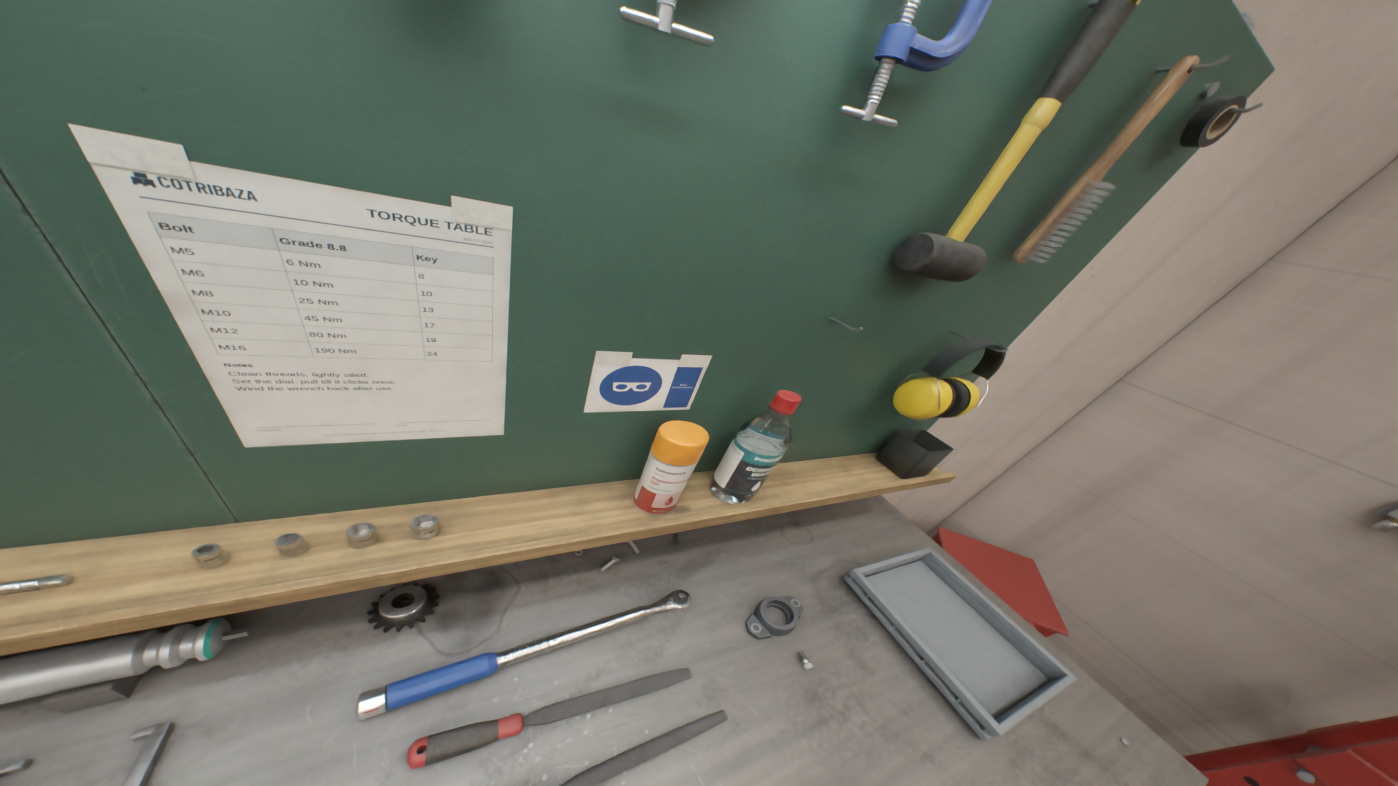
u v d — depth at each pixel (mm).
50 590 353
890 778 515
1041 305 726
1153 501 1271
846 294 531
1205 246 899
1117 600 1350
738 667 594
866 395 728
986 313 680
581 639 567
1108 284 863
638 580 683
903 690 620
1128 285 898
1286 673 1073
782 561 792
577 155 318
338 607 544
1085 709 661
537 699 504
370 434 425
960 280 524
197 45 220
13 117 216
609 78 292
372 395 396
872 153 405
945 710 608
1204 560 1187
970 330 700
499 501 550
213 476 396
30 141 223
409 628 541
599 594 645
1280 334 1063
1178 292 1018
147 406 333
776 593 723
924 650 642
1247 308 1106
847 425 781
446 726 462
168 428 351
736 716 538
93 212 249
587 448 562
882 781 511
